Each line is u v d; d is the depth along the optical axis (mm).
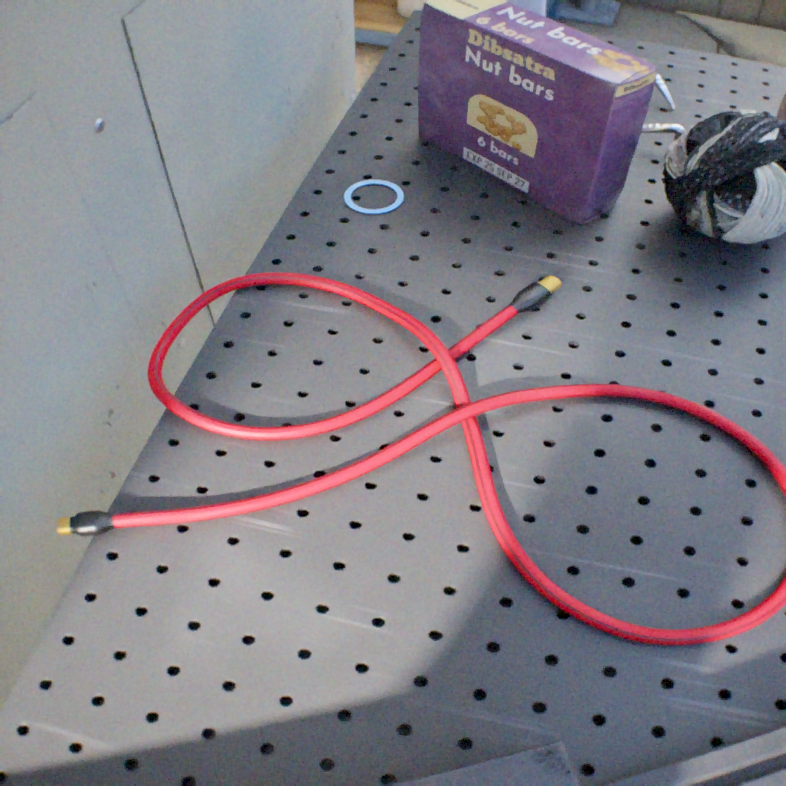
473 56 500
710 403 463
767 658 373
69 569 563
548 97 481
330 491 428
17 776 340
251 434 440
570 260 525
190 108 523
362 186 568
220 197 612
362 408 449
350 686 368
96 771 343
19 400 450
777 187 466
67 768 343
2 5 332
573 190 524
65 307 465
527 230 541
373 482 433
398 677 370
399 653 377
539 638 381
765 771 319
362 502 424
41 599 536
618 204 558
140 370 580
